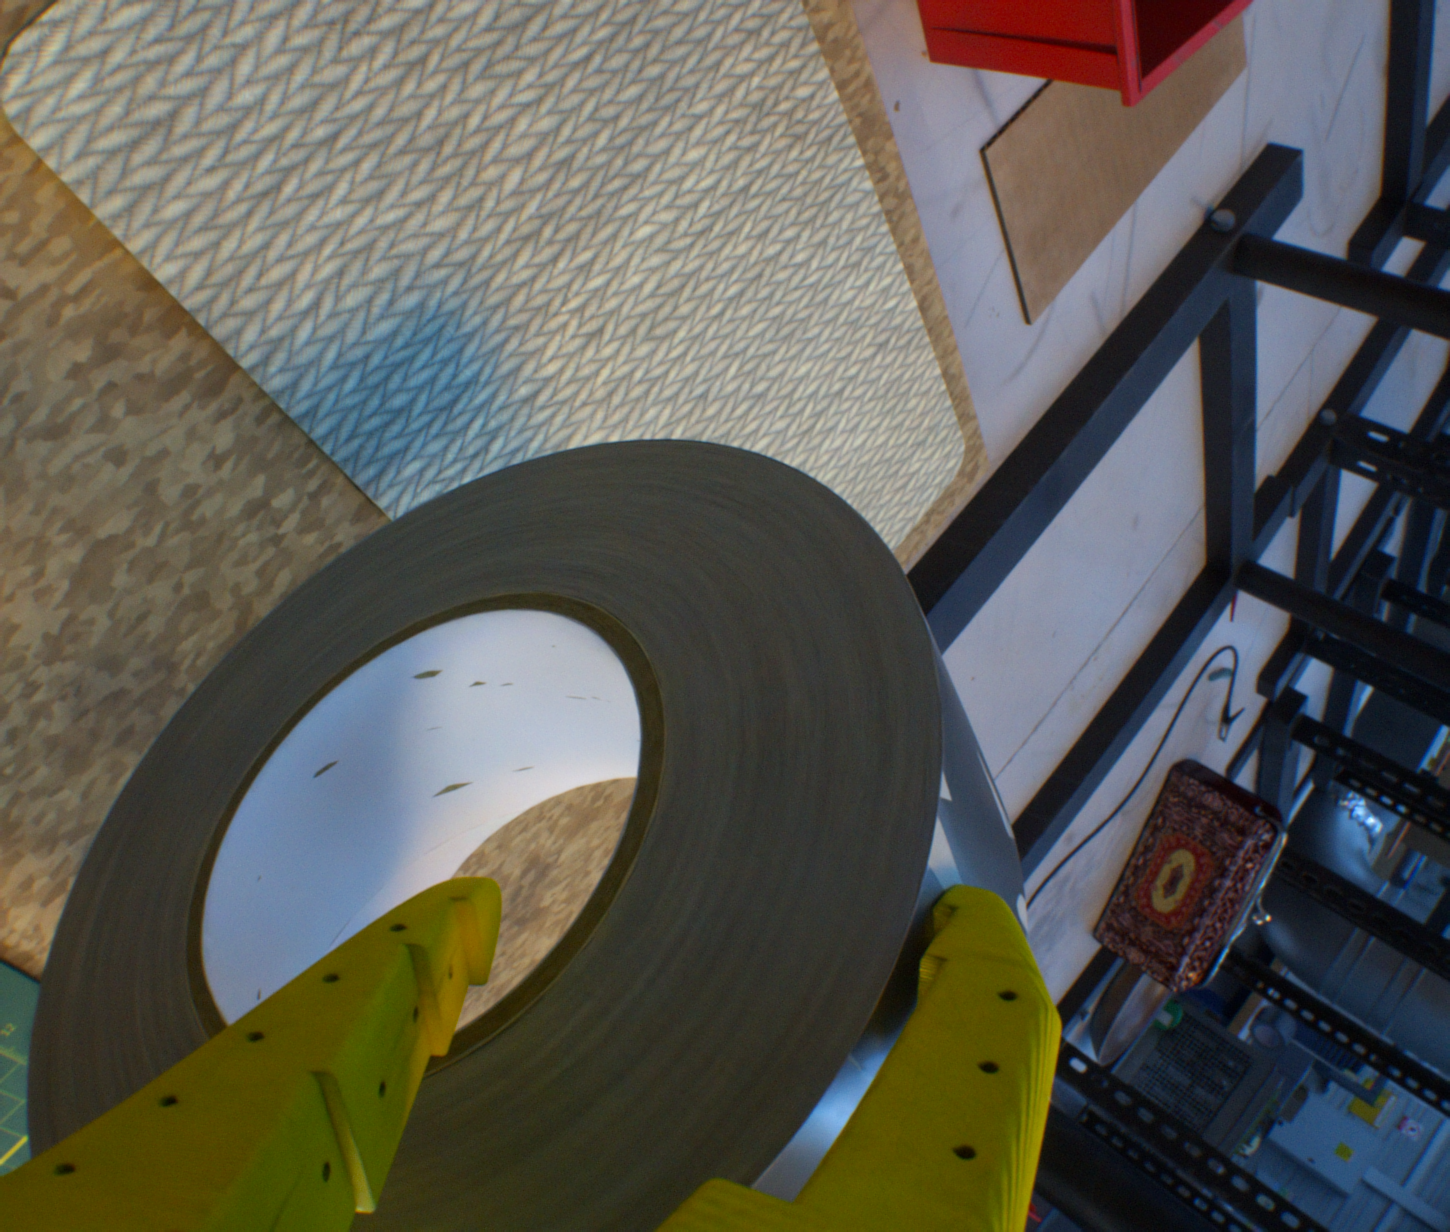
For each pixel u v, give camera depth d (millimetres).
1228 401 554
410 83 196
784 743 122
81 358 181
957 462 381
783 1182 92
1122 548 575
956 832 113
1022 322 415
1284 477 715
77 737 211
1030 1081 78
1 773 201
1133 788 782
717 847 117
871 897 104
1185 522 627
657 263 256
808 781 117
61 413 183
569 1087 103
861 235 299
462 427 239
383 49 189
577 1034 107
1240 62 446
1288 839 2018
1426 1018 1740
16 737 201
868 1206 65
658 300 261
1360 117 583
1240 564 677
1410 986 1764
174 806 167
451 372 231
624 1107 99
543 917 342
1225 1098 2247
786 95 259
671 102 238
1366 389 740
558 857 334
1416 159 630
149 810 170
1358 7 522
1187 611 671
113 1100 128
